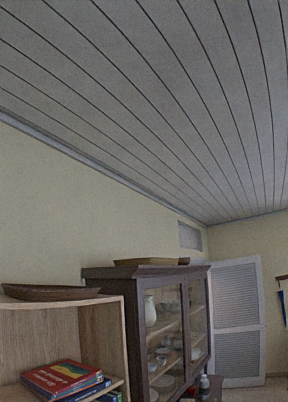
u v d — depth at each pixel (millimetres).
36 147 1023
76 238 1142
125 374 735
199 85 807
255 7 432
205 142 1228
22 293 554
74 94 818
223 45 603
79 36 554
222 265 2818
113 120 1015
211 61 681
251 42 571
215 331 2541
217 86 806
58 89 775
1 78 646
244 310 2493
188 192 1990
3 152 843
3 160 838
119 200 1578
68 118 961
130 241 1576
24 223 882
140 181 1714
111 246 1381
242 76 746
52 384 529
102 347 839
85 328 924
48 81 723
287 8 402
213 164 1490
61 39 552
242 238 3084
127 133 1123
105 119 1000
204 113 982
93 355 852
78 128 1044
